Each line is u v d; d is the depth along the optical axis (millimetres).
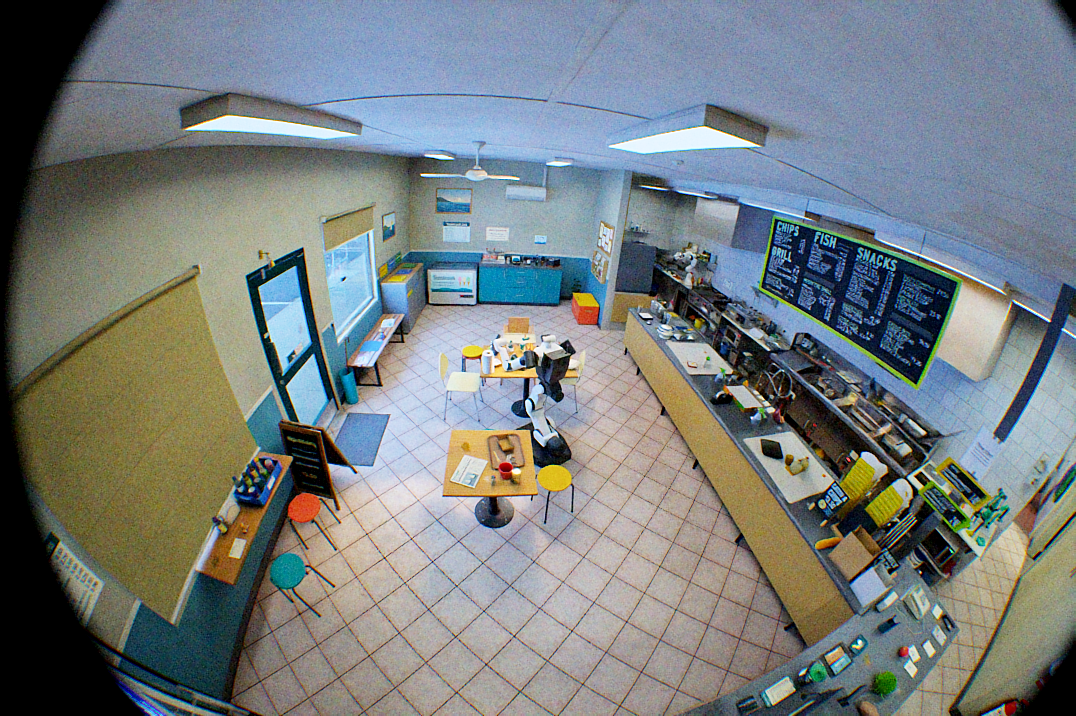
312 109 1016
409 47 579
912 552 1951
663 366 4324
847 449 3091
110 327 563
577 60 693
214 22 186
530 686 1432
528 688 1417
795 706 787
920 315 1663
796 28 327
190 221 1108
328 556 1912
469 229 6796
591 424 4110
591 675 1549
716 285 7147
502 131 2183
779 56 442
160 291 902
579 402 4493
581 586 2216
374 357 3942
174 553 722
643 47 569
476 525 2601
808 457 2382
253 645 968
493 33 545
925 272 1581
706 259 7221
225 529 1174
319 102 931
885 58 284
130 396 682
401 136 2373
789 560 1929
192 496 1027
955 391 2222
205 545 998
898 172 803
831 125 700
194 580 796
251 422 1825
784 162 1491
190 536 902
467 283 6683
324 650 1228
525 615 1930
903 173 784
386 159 4560
